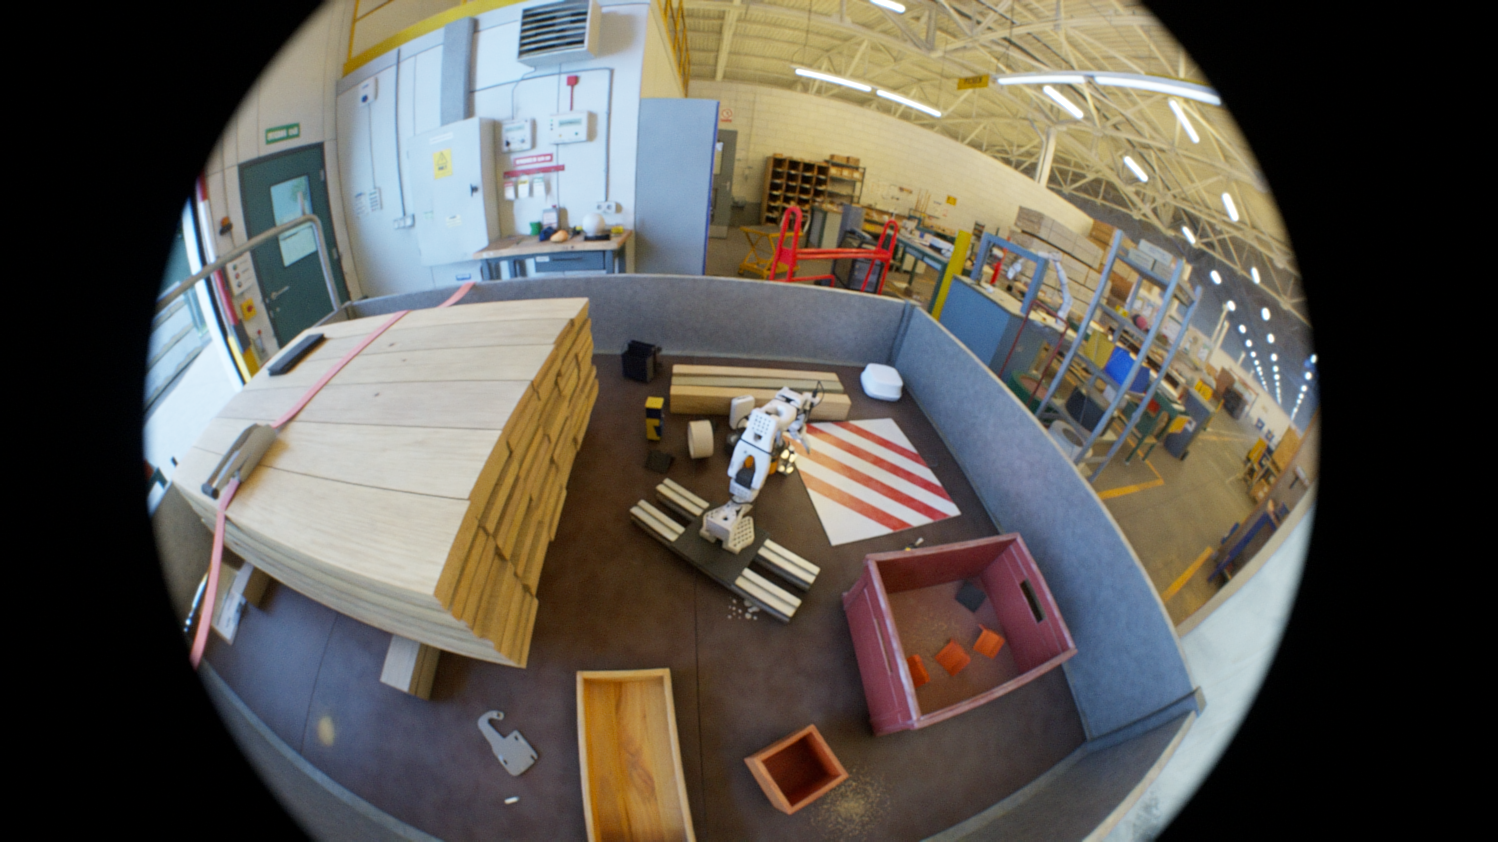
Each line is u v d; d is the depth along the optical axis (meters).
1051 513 0.659
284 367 0.488
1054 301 3.335
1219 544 1.379
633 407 1.096
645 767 0.399
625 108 1.674
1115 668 0.369
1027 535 0.729
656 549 0.736
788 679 0.548
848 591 0.695
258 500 0.244
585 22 1.192
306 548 0.237
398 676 0.358
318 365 0.535
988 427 0.913
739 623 0.629
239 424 0.330
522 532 0.525
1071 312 3.086
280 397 0.426
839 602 0.674
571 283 1.169
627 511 0.802
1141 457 2.411
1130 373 1.299
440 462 0.390
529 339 0.657
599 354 1.325
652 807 0.348
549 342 0.651
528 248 1.777
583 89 1.542
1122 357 1.408
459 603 0.316
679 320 1.306
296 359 0.526
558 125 1.627
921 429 1.160
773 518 0.830
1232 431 4.933
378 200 1.610
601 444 0.959
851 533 0.808
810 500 0.882
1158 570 1.320
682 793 0.350
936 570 0.639
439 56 1.081
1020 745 0.394
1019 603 0.569
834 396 1.124
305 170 0.973
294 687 0.251
